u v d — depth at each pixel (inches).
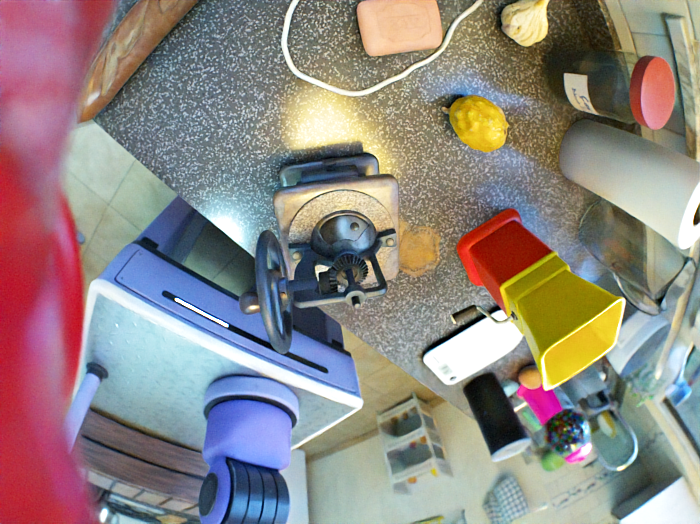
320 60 11.35
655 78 6.22
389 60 11.55
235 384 18.79
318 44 10.94
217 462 15.77
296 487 92.89
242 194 14.53
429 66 11.77
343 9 10.13
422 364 24.23
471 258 17.43
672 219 7.87
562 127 13.62
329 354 25.06
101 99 9.90
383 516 78.85
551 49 11.09
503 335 22.36
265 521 13.36
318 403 22.42
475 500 65.17
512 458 66.37
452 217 16.47
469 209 16.27
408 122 13.27
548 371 12.64
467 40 11.06
